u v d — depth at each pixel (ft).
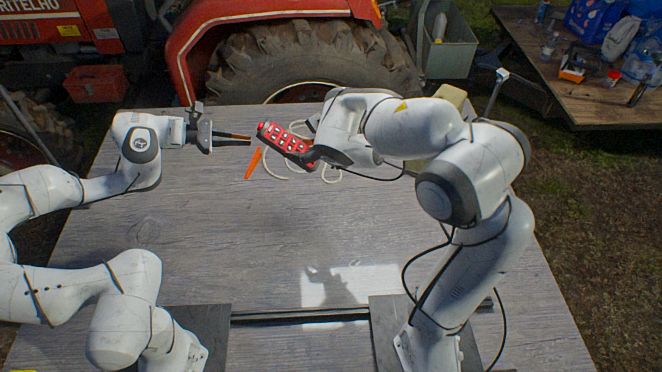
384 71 5.961
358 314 3.777
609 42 8.574
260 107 5.982
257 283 4.057
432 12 9.018
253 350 3.609
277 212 4.667
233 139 3.640
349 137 2.952
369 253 4.311
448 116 2.002
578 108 7.586
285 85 6.126
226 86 5.999
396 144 2.181
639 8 9.094
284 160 5.239
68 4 6.581
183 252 4.288
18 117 3.632
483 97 10.817
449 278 2.384
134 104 7.582
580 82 8.186
